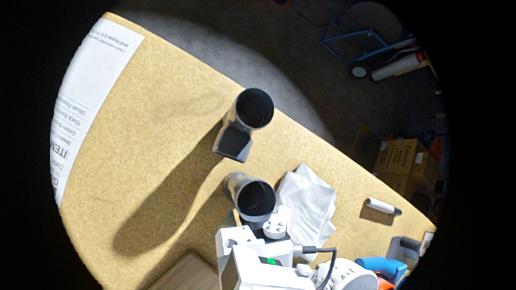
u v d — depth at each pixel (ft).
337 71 4.826
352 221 1.117
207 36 3.756
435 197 4.071
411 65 4.009
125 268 0.721
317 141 1.040
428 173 3.432
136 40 0.753
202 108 0.847
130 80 0.750
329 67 4.741
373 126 5.214
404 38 6.156
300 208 0.920
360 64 4.392
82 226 0.670
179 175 0.810
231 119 0.635
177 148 0.810
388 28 3.449
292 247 0.486
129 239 0.735
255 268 0.363
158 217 0.777
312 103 4.531
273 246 0.482
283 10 4.354
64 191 0.649
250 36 4.060
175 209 0.801
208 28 3.764
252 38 4.074
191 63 0.834
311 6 4.646
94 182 0.698
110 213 0.714
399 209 1.202
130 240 0.736
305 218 0.930
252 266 0.367
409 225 1.336
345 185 1.100
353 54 5.058
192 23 3.658
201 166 0.840
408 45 6.217
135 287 0.728
